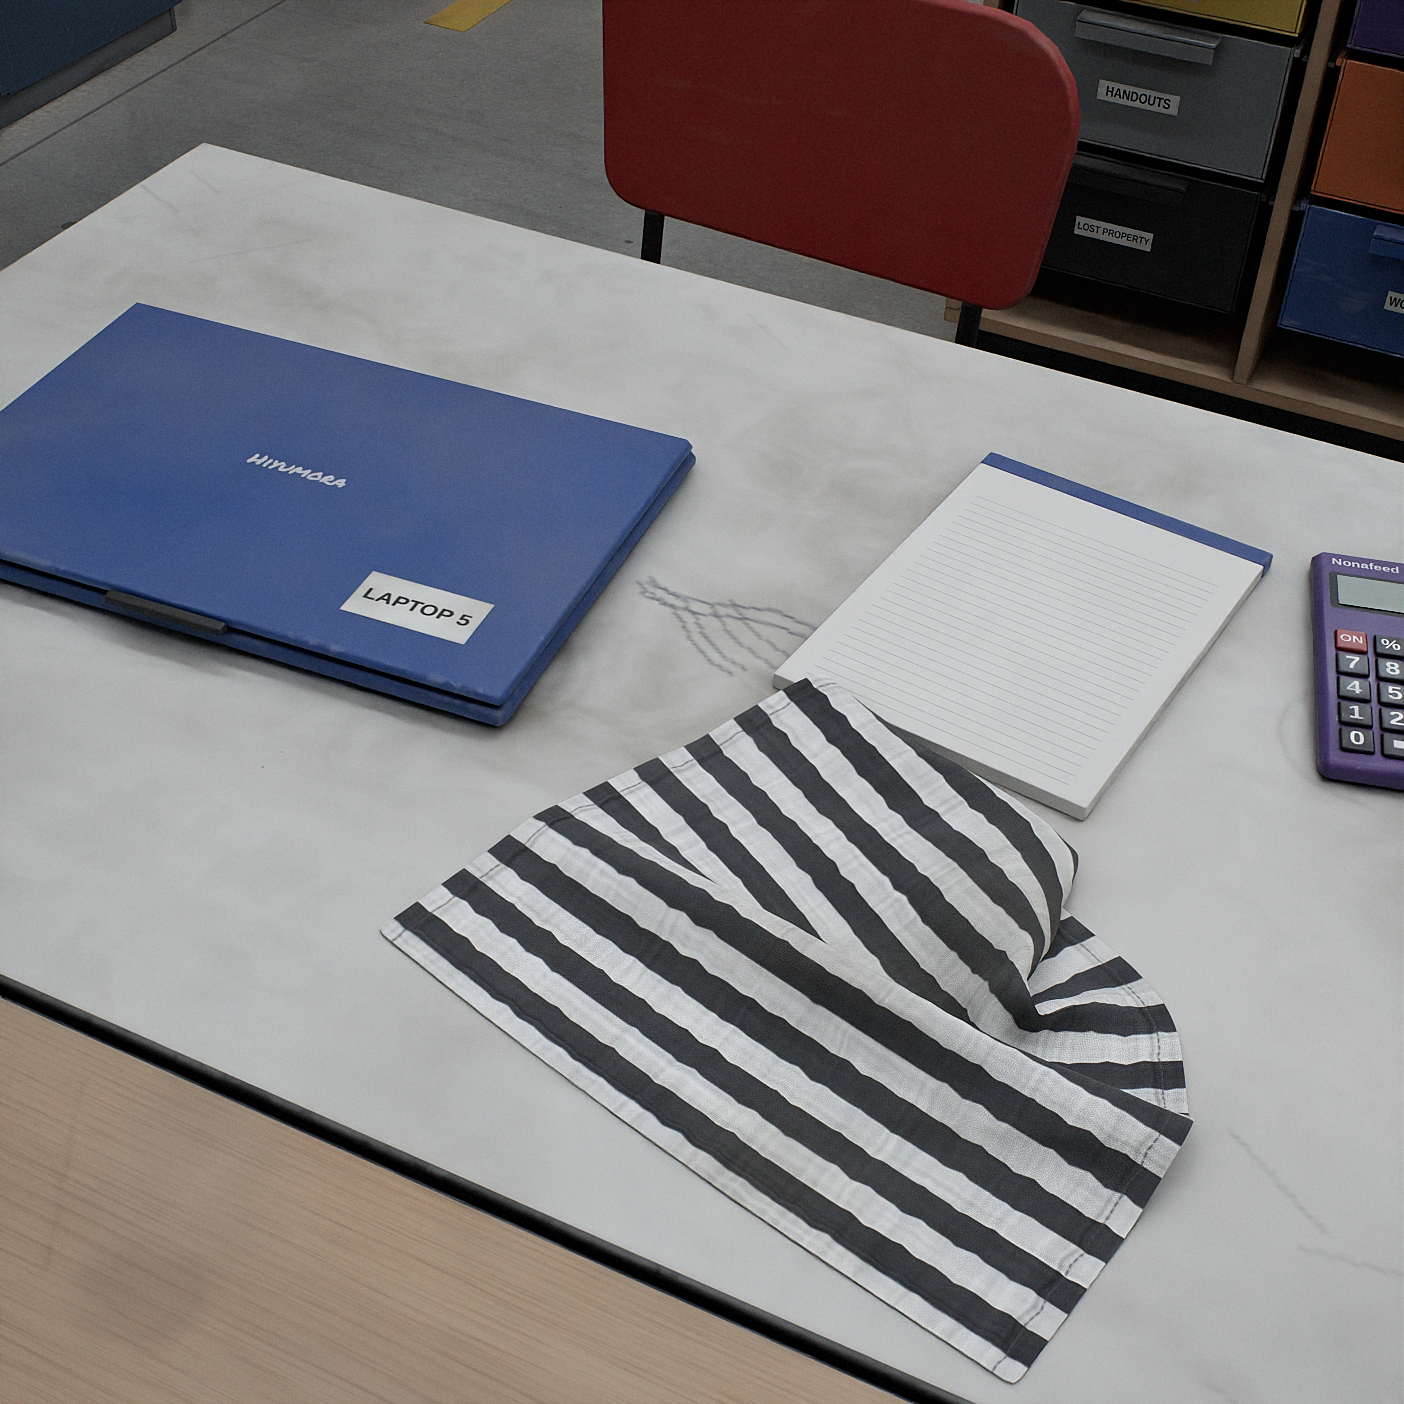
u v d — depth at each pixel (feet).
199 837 2.611
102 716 2.783
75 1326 2.070
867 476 3.288
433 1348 2.064
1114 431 3.414
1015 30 4.321
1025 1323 2.103
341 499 3.070
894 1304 2.115
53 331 3.549
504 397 3.303
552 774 2.723
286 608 2.864
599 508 3.074
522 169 9.351
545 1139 2.266
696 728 2.804
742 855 2.610
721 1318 2.102
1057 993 2.440
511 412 3.270
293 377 3.329
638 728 2.800
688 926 2.447
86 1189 2.196
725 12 4.623
